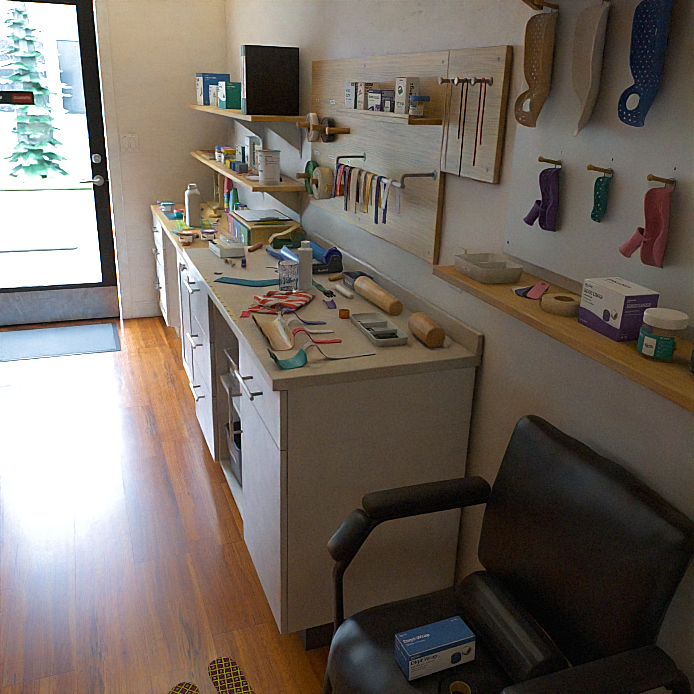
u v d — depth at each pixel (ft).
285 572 6.223
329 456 5.963
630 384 4.505
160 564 7.840
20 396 11.867
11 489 9.172
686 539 3.732
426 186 6.735
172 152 15.127
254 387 6.470
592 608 4.154
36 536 8.246
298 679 6.377
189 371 11.853
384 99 7.010
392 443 6.161
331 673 4.835
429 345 6.277
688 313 3.943
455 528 6.793
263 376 5.782
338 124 8.797
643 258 4.108
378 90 7.013
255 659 6.584
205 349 9.118
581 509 4.355
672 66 3.881
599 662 3.633
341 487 6.121
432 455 6.374
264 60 9.934
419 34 6.712
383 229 7.798
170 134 14.988
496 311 5.911
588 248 4.673
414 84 6.432
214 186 15.399
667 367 3.596
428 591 6.954
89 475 9.561
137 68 14.323
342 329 6.708
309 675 6.425
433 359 6.032
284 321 6.533
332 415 5.832
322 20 9.167
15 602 7.195
